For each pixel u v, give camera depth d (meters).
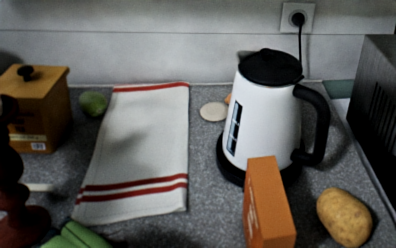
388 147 0.690
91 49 0.776
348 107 0.889
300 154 0.622
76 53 0.770
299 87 0.586
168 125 0.727
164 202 0.557
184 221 0.535
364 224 0.509
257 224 0.423
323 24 0.909
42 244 0.323
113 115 0.726
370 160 0.761
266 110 0.575
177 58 0.840
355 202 0.535
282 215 0.426
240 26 0.850
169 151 0.662
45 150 0.600
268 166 0.497
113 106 0.752
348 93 1.031
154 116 0.745
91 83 0.807
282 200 0.447
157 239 0.500
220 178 0.624
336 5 0.897
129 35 0.787
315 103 0.565
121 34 0.781
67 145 0.635
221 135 0.698
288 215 0.427
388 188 0.681
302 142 0.711
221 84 0.893
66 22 0.738
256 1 0.836
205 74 0.876
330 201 0.544
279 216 0.424
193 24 0.817
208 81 0.886
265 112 0.576
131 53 0.804
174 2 0.785
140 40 0.798
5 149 0.416
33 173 0.564
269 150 0.598
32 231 0.462
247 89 0.576
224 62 0.877
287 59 0.633
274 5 0.852
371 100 0.770
